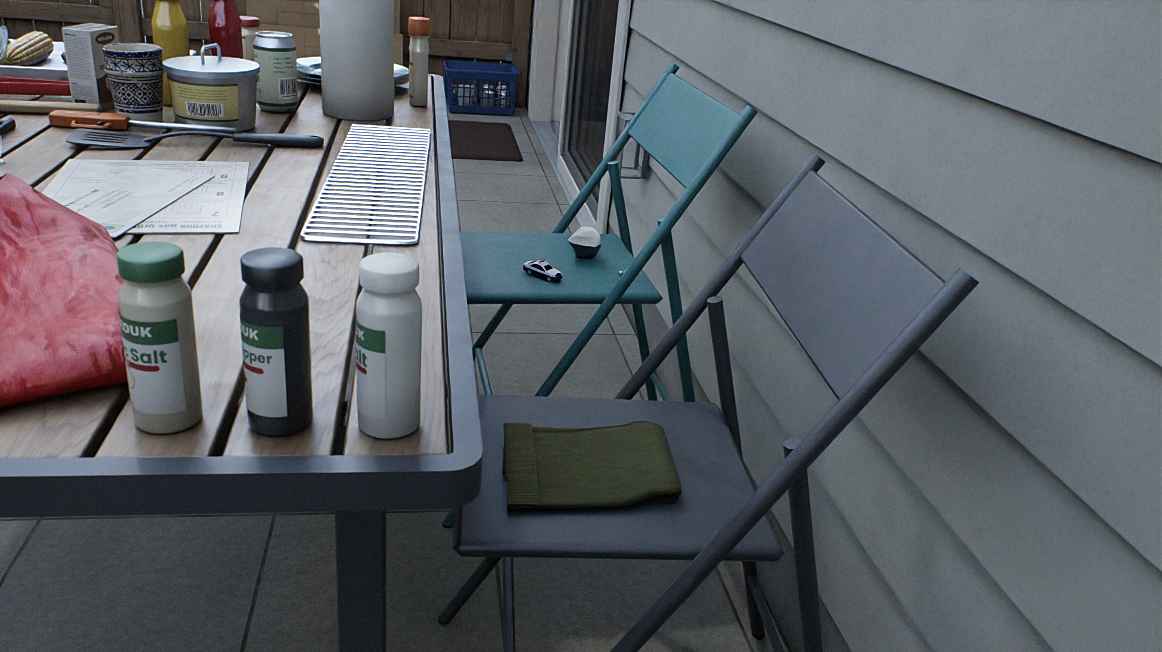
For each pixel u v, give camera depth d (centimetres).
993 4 99.1
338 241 97.1
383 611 78.8
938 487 107.1
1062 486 87.9
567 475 106.4
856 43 128.8
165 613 143.6
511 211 347.1
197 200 105.1
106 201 101.4
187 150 124.4
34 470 56.5
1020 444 94.1
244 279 58.1
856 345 90.2
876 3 124.2
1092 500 82.6
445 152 135.7
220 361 71.4
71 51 135.5
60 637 137.3
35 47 162.8
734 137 147.9
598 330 255.6
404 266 59.5
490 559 142.3
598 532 99.3
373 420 62.6
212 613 144.5
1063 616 86.4
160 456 59.2
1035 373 91.2
